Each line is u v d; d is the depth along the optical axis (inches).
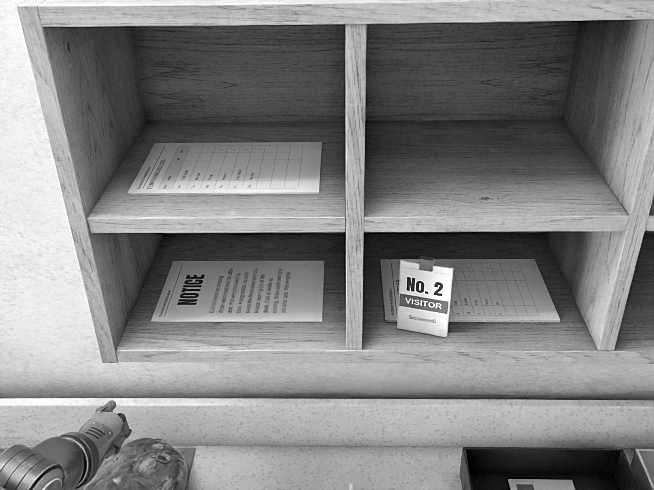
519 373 48.31
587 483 46.85
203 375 49.05
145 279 38.77
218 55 36.96
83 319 46.70
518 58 36.70
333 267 39.42
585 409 47.61
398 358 33.58
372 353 33.46
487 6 25.00
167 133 37.64
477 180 32.37
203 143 36.23
